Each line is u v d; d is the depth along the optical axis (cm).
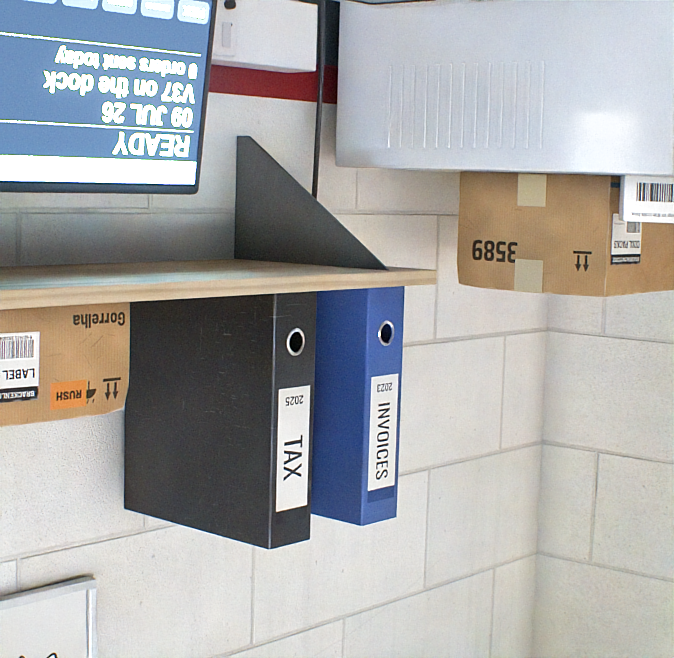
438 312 247.5
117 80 160.4
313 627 229.0
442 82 200.8
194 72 169.2
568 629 276.6
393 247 236.0
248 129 207.1
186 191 172.5
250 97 206.8
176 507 184.9
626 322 264.3
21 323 151.1
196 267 183.2
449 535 256.4
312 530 226.5
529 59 191.1
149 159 166.5
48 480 184.2
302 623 226.7
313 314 175.7
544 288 209.7
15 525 180.6
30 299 141.0
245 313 173.8
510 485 270.7
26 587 182.7
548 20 188.7
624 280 208.6
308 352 175.6
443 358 249.9
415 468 246.5
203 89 171.0
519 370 269.4
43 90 152.6
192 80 169.3
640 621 265.8
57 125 155.1
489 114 195.9
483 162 197.1
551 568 278.4
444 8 199.7
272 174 201.0
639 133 180.9
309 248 197.3
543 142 190.5
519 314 267.6
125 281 154.1
